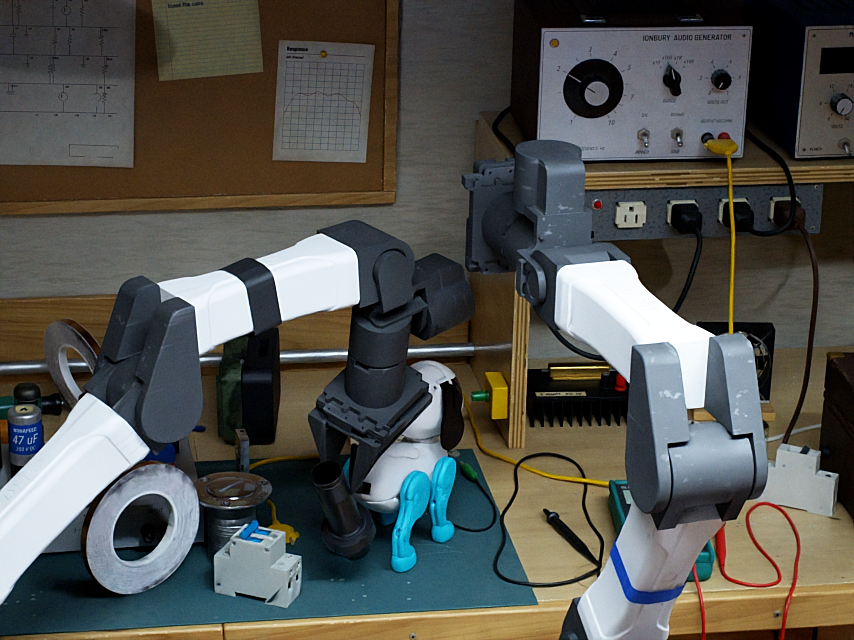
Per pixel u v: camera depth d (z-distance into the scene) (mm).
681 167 2530
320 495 2207
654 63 2490
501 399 2614
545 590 2312
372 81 2728
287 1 2676
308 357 2796
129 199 2731
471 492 2516
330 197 2770
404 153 2780
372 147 2759
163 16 2658
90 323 2765
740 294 2923
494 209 2003
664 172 2519
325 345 2824
